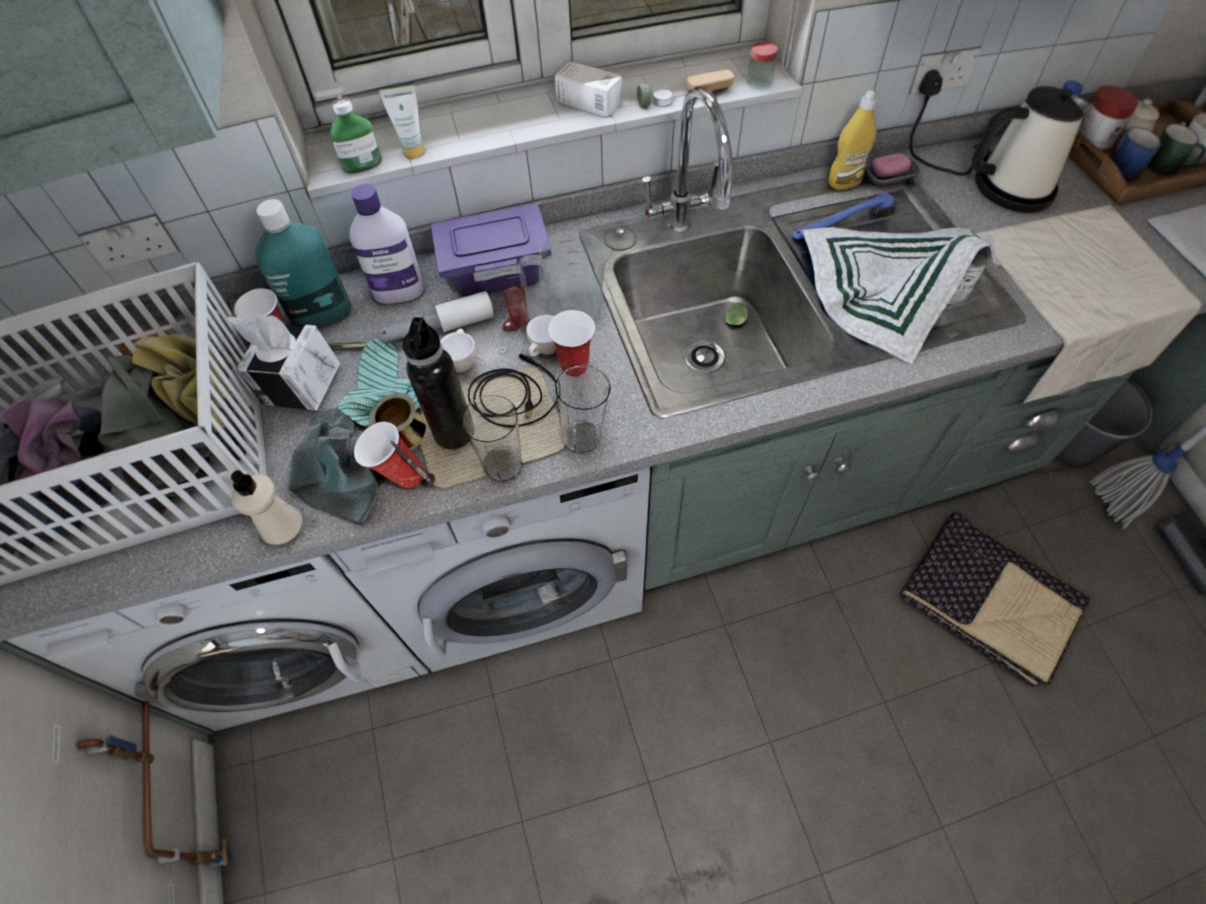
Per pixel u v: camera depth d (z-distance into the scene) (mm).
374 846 1737
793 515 1780
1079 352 1396
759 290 1629
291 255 1258
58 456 1141
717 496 1577
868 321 1369
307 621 1485
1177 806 1713
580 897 1671
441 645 1627
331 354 1323
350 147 1287
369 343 1371
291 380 1226
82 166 843
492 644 1899
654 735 1866
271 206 1206
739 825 1746
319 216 1381
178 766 1689
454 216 1478
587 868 1704
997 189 1546
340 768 1836
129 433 1082
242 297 1321
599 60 1468
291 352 1237
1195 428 2084
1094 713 1848
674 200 1467
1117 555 2081
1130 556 2078
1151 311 1385
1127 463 2057
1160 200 1566
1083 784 1756
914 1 1352
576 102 1405
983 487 2215
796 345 1518
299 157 1290
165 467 1151
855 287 1414
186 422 1167
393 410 1256
